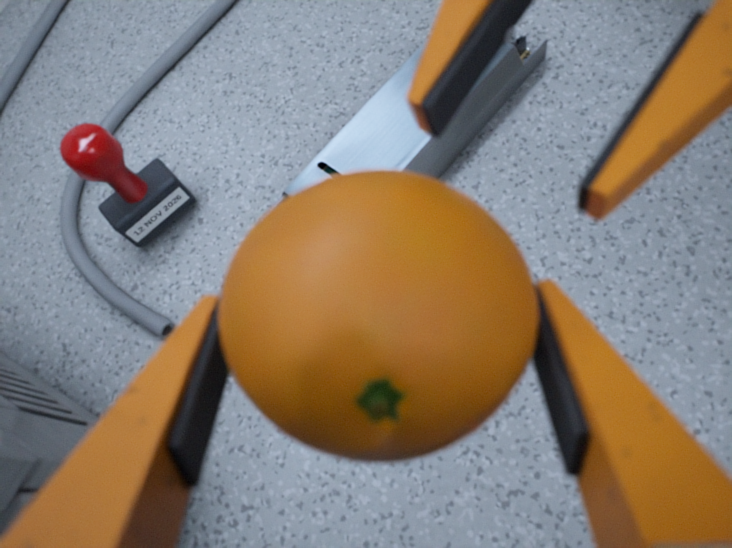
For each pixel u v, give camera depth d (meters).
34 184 0.381
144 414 0.078
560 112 0.319
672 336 0.259
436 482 0.255
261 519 0.264
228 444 0.282
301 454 0.273
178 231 0.341
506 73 0.313
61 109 0.405
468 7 0.093
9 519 0.181
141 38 0.418
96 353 0.319
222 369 0.096
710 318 0.259
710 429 0.241
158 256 0.336
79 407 0.291
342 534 0.255
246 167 0.349
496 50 0.101
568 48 0.335
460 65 0.093
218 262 0.326
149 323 0.308
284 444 0.276
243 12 0.406
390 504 0.255
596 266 0.279
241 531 0.264
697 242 0.274
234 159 0.354
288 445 0.276
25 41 0.430
